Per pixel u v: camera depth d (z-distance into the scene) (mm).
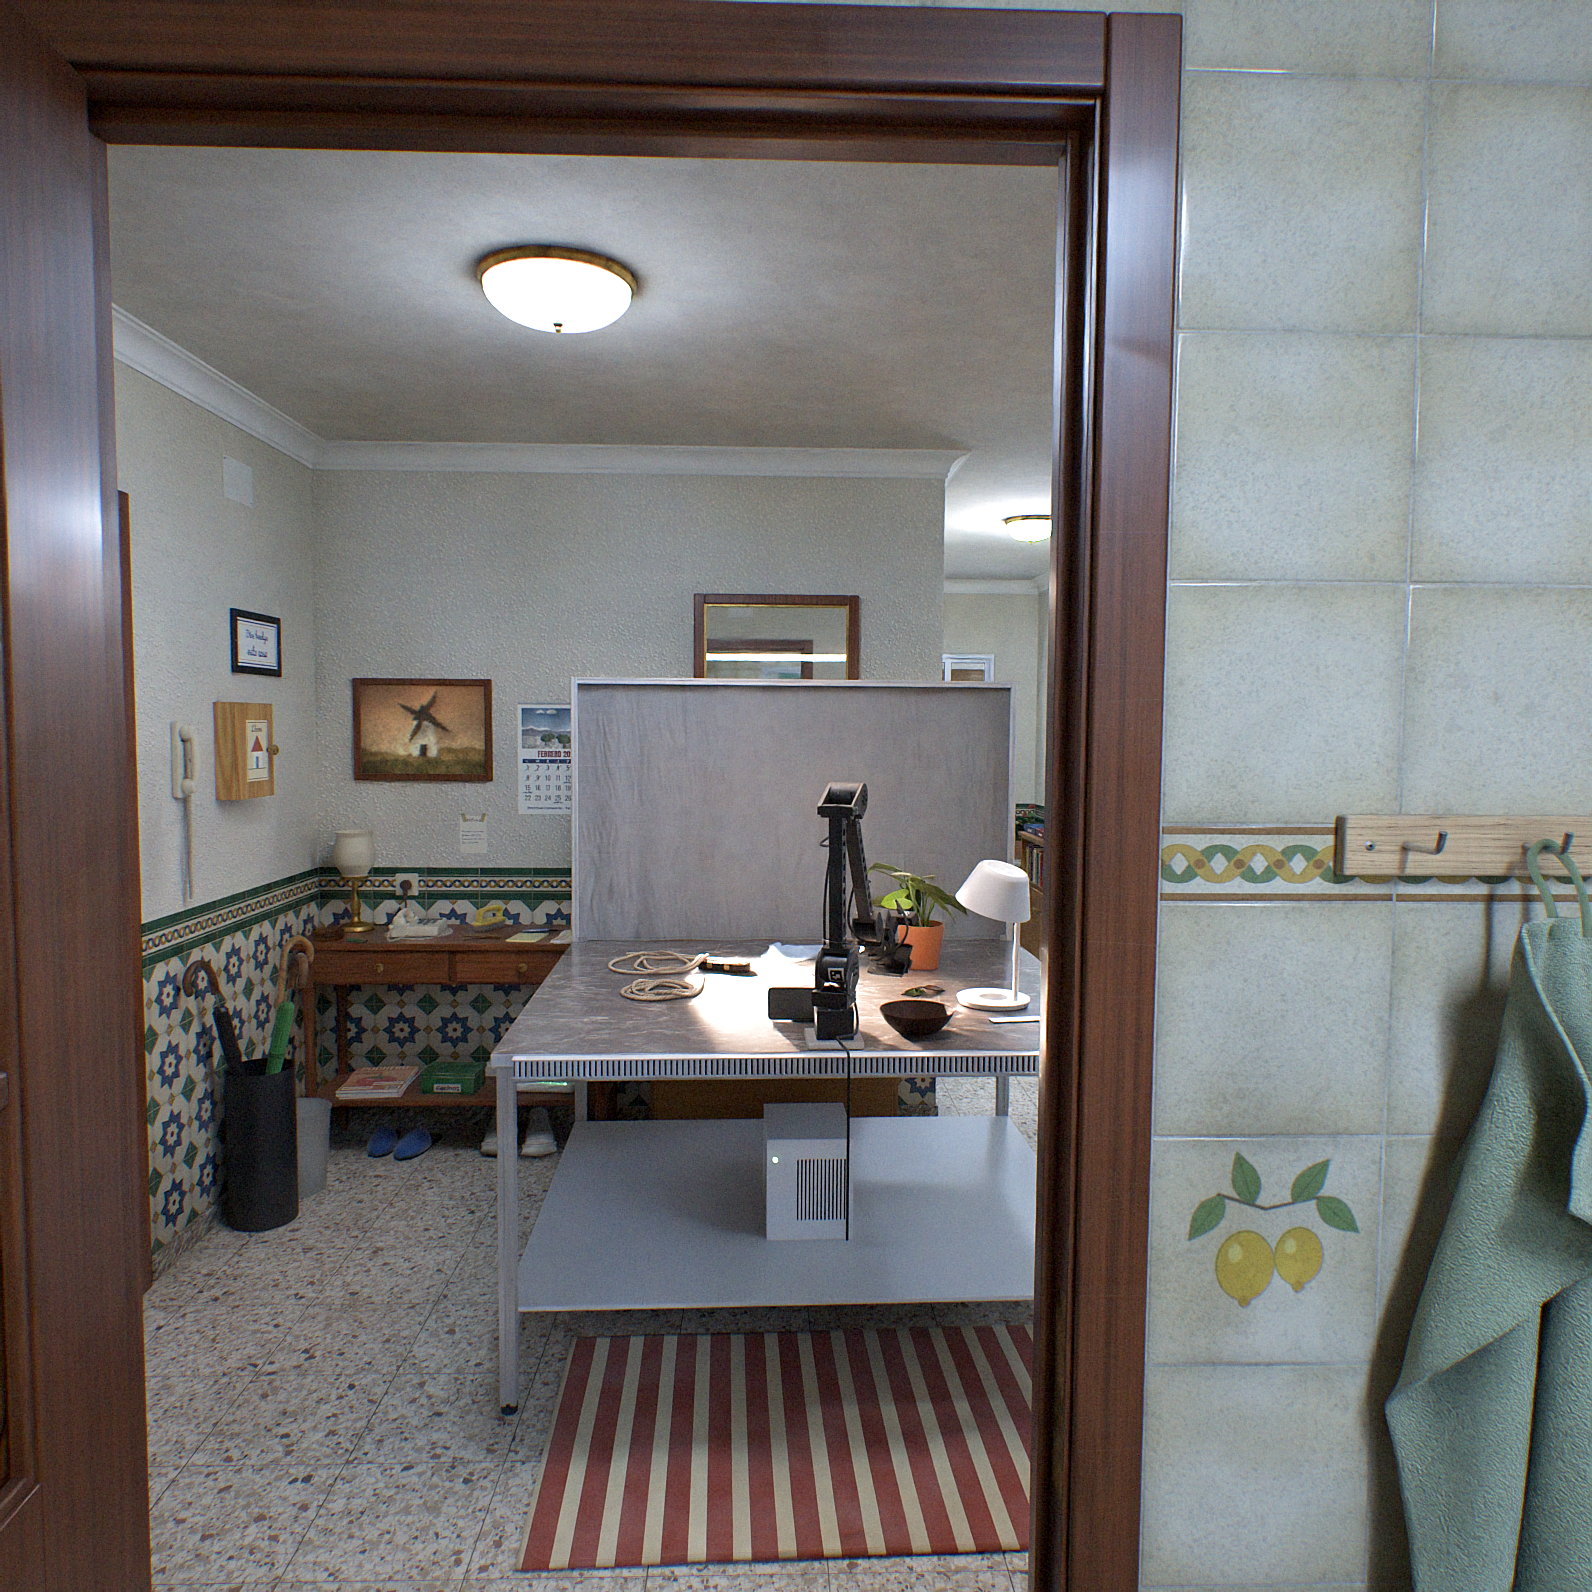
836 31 884
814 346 3056
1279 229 917
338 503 4218
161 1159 3186
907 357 3141
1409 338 926
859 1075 2504
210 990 3464
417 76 883
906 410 3671
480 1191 3763
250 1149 3429
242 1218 3444
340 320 2884
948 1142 3605
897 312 2799
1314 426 929
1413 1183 973
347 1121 4313
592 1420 2519
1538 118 918
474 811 4308
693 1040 2606
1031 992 3101
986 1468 2365
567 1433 2472
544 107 915
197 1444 2439
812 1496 2276
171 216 2295
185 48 870
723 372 3288
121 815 1007
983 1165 3419
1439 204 920
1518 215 923
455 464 4208
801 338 2993
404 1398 2610
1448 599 941
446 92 895
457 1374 2708
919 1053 2527
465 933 4132
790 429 3919
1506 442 935
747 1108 4125
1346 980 960
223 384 3393
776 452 4193
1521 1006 876
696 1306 2596
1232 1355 978
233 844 3608
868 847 3821
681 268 2538
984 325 2885
